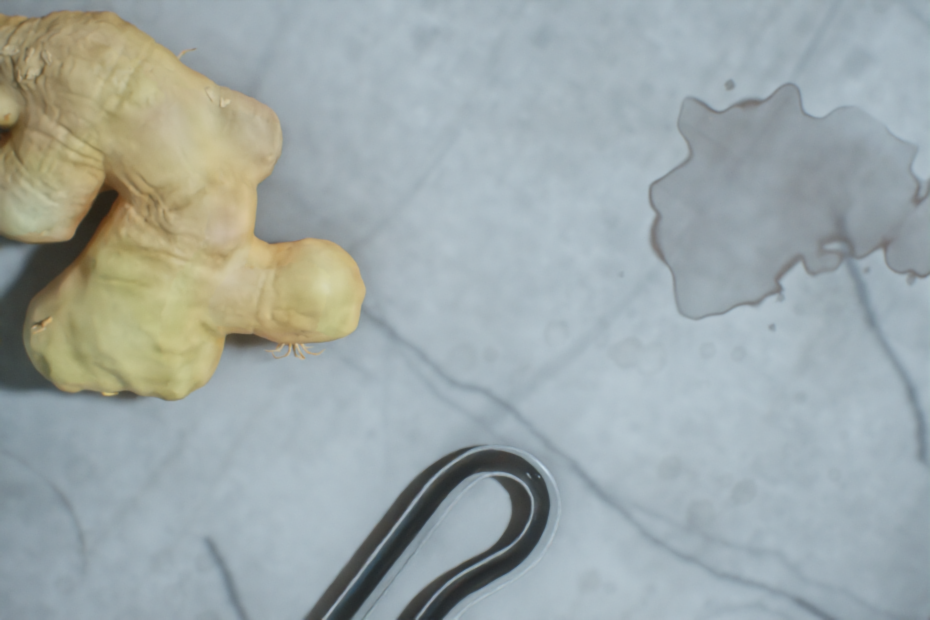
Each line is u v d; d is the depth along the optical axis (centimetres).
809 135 45.8
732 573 48.3
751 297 46.7
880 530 47.9
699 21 45.2
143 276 43.4
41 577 48.9
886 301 46.6
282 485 48.2
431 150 46.1
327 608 48.9
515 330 47.1
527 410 47.5
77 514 48.5
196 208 43.0
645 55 45.5
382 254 46.7
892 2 45.0
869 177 45.9
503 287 46.8
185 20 45.6
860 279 46.5
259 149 44.4
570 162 46.1
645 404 47.4
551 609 48.7
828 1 45.0
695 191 46.2
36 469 48.3
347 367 47.4
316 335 45.2
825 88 45.5
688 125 45.8
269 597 48.9
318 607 48.9
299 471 48.1
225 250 43.8
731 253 46.5
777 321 46.8
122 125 42.7
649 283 46.7
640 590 48.5
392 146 46.1
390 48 45.6
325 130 46.1
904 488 47.7
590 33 45.4
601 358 47.2
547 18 45.3
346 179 46.4
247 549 48.6
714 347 47.0
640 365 47.2
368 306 47.1
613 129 45.9
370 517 48.3
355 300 45.2
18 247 47.0
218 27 45.6
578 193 46.3
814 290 46.6
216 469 48.1
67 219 44.2
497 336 47.1
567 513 48.1
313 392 47.6
